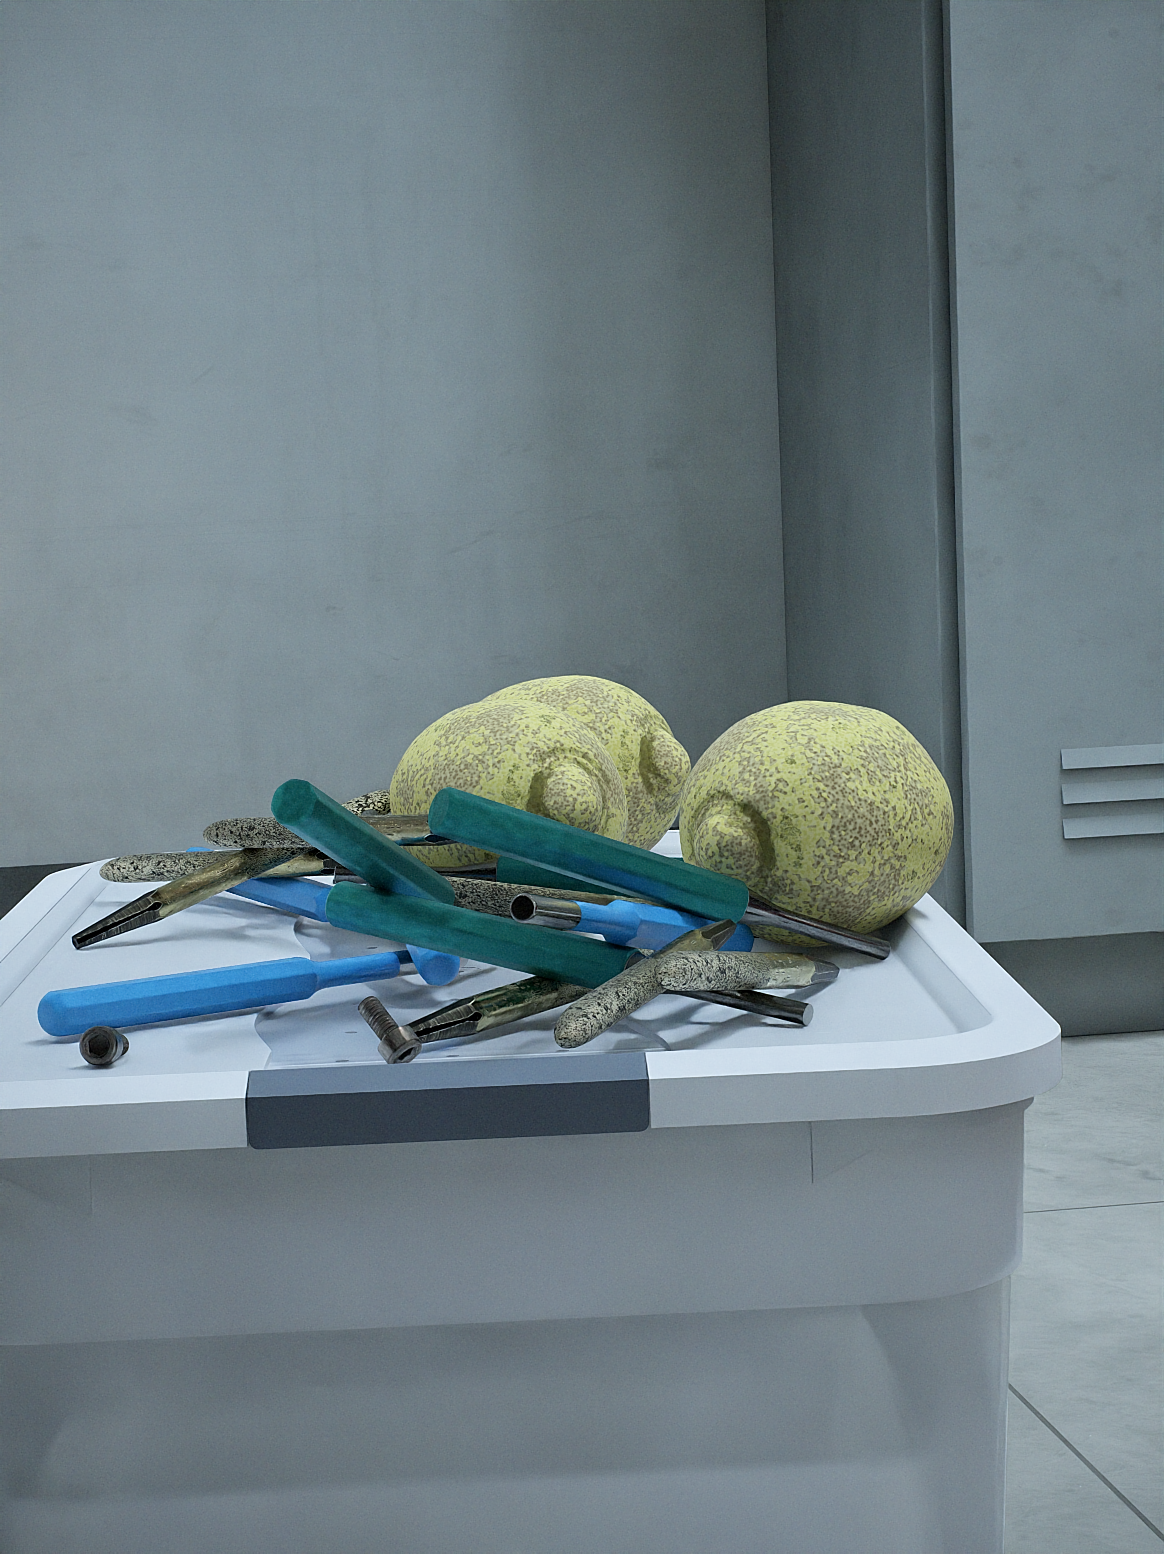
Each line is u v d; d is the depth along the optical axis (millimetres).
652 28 2316
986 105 1893
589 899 954
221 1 2264
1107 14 1900
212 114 2271
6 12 2240
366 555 2322
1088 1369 1295
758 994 805
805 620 2297
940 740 1952
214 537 2302
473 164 2305
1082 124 1904
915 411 1965
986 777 1937
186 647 2307
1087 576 1934
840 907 890
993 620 1927
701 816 895
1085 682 1941
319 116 2283
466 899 965
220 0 2264
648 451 2348
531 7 2300
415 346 2312
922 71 1907
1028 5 1891
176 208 2274
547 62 2306
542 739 989
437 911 851
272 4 2270
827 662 2237
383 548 2323
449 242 2308
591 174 2320
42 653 2290
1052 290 1912
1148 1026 2013
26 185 2255
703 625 2369
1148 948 2007
